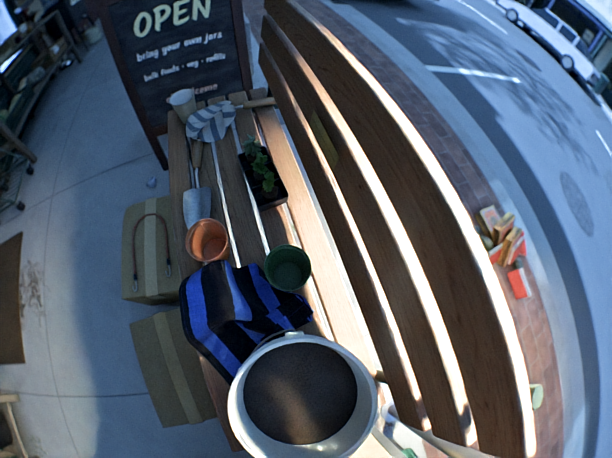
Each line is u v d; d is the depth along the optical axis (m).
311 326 0.491
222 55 0.826
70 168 1.155
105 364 0.767
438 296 0.227
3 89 0.908
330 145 0.369
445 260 0.211
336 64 0.301
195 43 0.746
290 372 0.350
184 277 0.515
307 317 0.488
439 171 0.212
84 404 0.663
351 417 0.317
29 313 0.780
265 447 0.264
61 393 0.654
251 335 0.474
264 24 0.538
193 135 0.628
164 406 0.572
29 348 0.702
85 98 1.446
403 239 0.285
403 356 0.314
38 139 1.270
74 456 0.510
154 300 0.787
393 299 0.307
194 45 0.751
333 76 0.318
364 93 0.267
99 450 0.574
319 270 0.540
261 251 0.550
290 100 0.505
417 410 0.280
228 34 0.763
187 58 0.782
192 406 0.584
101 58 1.738
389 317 0.337
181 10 0.619
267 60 0.585
